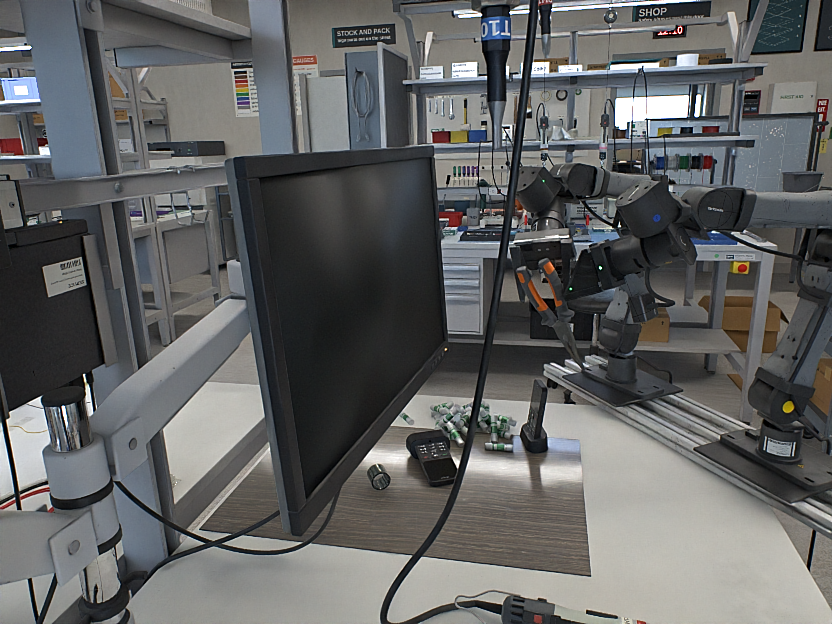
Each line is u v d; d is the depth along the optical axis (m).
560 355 4.039
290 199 0.559
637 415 1.239
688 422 1.201
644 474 1.079
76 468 0.561
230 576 0.854
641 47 5.907
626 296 1.312
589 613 0.720
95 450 0.573
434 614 0.765
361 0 6.337
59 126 0.737
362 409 0.715
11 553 0.496
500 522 0.952
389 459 1.150
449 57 6.305
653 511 0.973
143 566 0.904
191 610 0.793
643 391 1.312
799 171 5.245
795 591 0.796
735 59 3.273
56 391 0.568
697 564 0.851
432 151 0.961
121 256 0.812
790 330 0.991
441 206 4.154
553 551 0.882
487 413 1.263
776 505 0.968
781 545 0.884
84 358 0.743
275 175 0.532
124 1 0.896
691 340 3.388
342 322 0.663
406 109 3.586
